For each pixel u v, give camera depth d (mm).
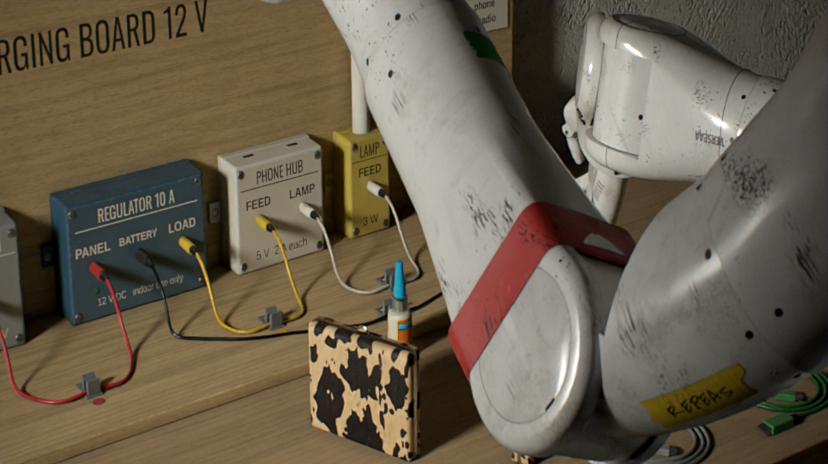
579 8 2266
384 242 2030
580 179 1695
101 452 1638
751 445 1639
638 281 809
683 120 1379
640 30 1397
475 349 877
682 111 1378
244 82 1947
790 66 2530
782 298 760
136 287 1874
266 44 1952
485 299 876
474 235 892
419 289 1916
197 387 1720
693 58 1382
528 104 2253
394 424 1611
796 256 750
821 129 731
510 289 864
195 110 1918
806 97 741
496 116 923
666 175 1402
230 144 1954
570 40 2270
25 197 1823
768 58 2499
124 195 1840
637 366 811
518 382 853
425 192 929
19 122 1799
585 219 889
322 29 1992
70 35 1810
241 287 1925
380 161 2034
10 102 1789
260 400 1724
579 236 870
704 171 1384
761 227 758
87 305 1844
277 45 1961
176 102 1902
